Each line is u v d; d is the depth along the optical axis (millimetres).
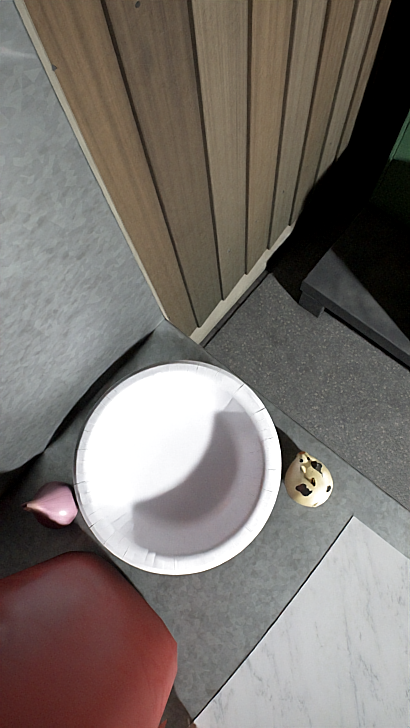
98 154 438
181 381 380
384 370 1244
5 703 137
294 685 320
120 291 321
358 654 327
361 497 370
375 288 1156
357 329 1177
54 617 216
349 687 318
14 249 206
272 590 347
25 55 145
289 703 315
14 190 183
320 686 319
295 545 358
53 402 344
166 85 452
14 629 183
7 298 224
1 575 352
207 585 349
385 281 1162
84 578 286
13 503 372
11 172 175
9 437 318
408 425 1190
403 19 898
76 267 258
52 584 249
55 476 380
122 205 529
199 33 431
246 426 371
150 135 482
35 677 164
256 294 1331
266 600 344
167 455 385
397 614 337
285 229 1265
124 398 372
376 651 327
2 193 178
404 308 1135
